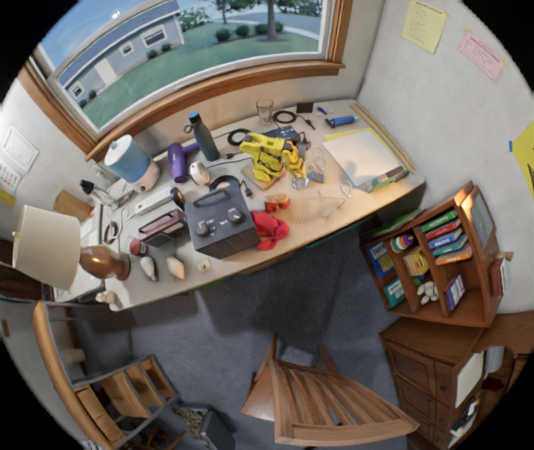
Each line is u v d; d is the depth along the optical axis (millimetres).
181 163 682
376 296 1163
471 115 275
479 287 410
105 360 920
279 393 322
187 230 586
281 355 1055
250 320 1161
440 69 283
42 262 160
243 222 419
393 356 837
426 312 671
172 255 603
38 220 161
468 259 502
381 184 643
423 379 463
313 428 180
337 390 402
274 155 558
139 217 668
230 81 584
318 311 1162
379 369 923
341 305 1165
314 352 1049
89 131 448
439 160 576
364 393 371
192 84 582
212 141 651
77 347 889
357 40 492
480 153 314
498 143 193
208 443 418
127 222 663
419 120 585
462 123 345
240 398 910
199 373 993
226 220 422
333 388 431
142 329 1113
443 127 463
